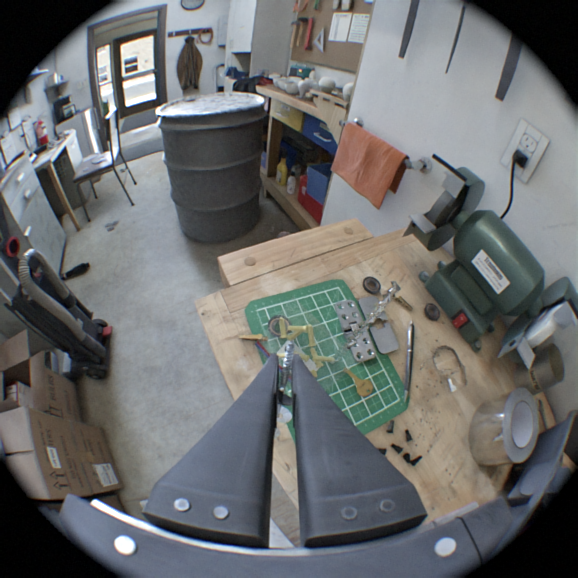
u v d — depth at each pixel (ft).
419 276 1.431
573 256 0.699
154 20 6.431
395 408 0.943
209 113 2.793
